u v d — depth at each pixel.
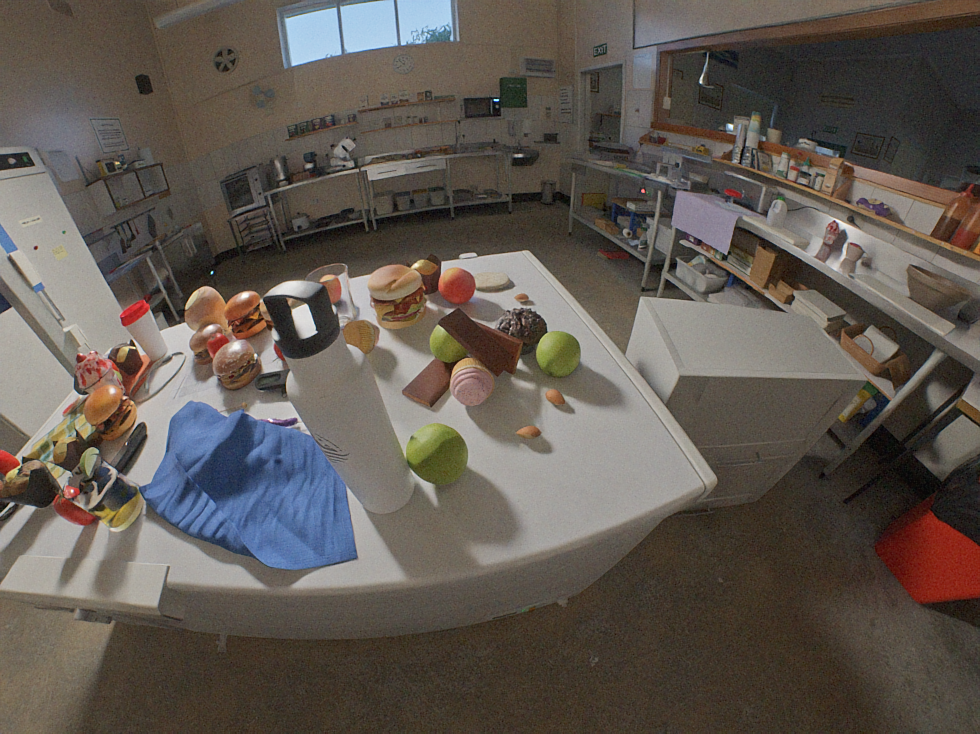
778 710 0.427
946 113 2.150
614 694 0.609
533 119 4.008
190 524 0.282
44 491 0.249
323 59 2.827
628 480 0.348
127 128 1.809
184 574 0.239
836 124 3.227
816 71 3.100
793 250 1.039
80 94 1.198
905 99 1.994
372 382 0.249
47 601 0.159
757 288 1.409
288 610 0.379
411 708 0.614
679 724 0.489
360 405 0.234
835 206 1.093
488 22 2.953
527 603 0.682
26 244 0.782
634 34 2.048
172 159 2.653
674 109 2.767
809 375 0.594
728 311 0.836
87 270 1.226
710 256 1.718
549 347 0.460
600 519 0.315
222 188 3.053
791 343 0.700
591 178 4.230
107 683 0.439
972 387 0.421
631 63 2.292
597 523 0.312
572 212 3.301
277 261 3.604
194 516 0.292
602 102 3.947
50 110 0.995
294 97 3.042
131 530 0.264
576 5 2.562
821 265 0.909
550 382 0.485
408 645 0.784
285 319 0.211
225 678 0.583
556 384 0.481
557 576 0.487
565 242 3.336
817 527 0.851
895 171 3.029
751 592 0.754
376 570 0.281
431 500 0.347
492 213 4.333
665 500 0.320
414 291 0.590
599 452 0.383
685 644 0.684
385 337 0.597
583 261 2.931
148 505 0.300
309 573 0.271
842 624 0.538
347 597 0.274
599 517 0.317
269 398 0.481
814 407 0.654
